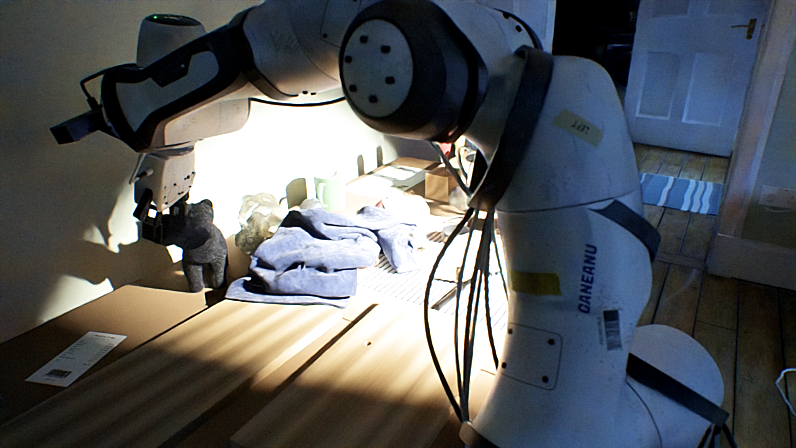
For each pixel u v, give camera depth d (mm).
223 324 828
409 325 813
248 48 488
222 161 1163
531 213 365
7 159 813
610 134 352
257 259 934
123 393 686
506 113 367
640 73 4406
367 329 806
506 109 367
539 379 368
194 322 836
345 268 904
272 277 906
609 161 350
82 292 953
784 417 1608
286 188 1357
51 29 829
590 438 350
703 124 4187
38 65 823
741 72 3903
